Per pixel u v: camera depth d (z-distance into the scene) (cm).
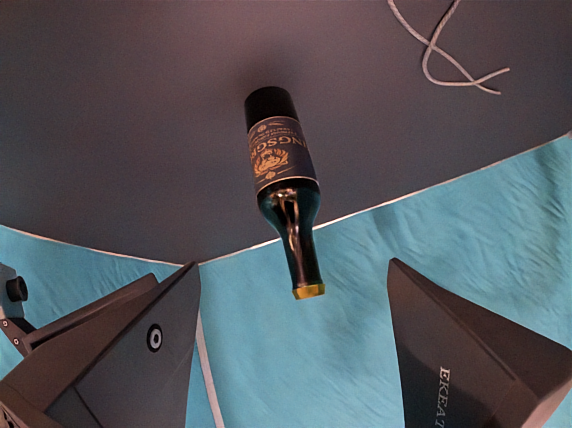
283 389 64.7
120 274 63.0
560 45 15.8
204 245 69.3
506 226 50.5
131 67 18.2
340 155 40.1
